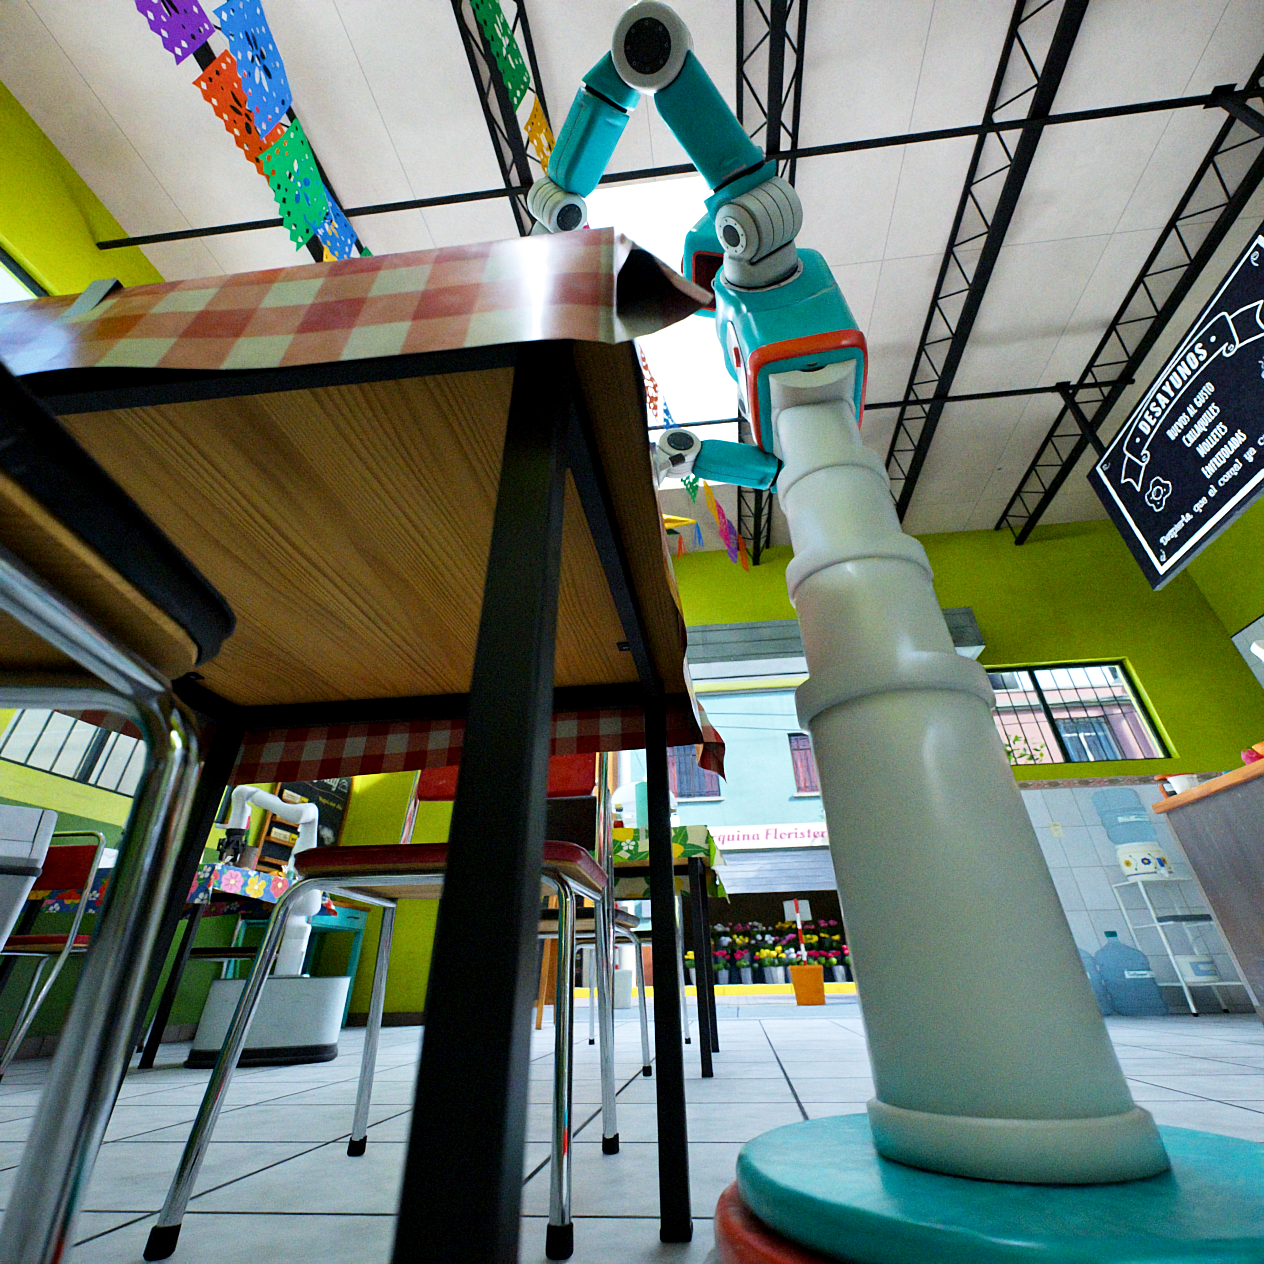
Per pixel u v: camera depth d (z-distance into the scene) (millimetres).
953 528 6135
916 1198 333
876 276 3907
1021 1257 279
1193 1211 307
